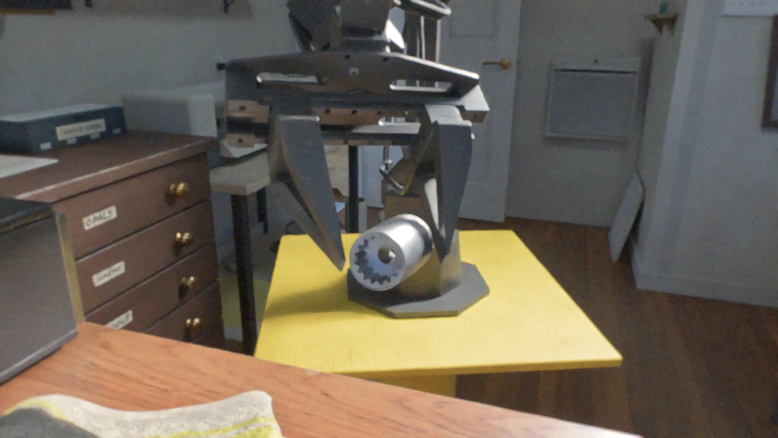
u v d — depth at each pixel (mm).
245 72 299
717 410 1767
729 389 1871
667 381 1909
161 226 1155
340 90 324
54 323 391
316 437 322
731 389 1871
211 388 364
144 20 1630
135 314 1110
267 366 388
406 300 765
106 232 1015
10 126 1079
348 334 696
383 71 320
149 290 1141
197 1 1845
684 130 2338
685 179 2393
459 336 695
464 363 639
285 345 671
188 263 1254
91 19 1452
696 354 2069
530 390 1853
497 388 1861
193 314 1292
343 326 714
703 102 2285
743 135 2277
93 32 1463
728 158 2319
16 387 363
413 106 322
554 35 3162
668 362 2018
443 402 354
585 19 3090
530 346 675
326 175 271
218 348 1407
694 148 2347
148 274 1133
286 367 388
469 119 336
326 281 839
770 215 2335
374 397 358
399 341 682
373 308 756
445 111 320
